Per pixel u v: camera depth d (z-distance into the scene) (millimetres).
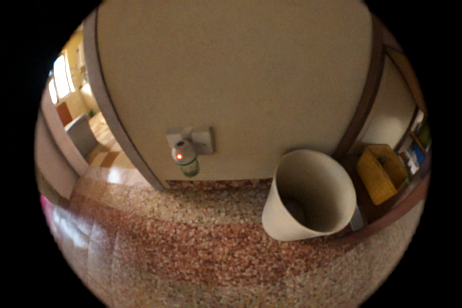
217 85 239
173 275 269
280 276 272
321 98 253
